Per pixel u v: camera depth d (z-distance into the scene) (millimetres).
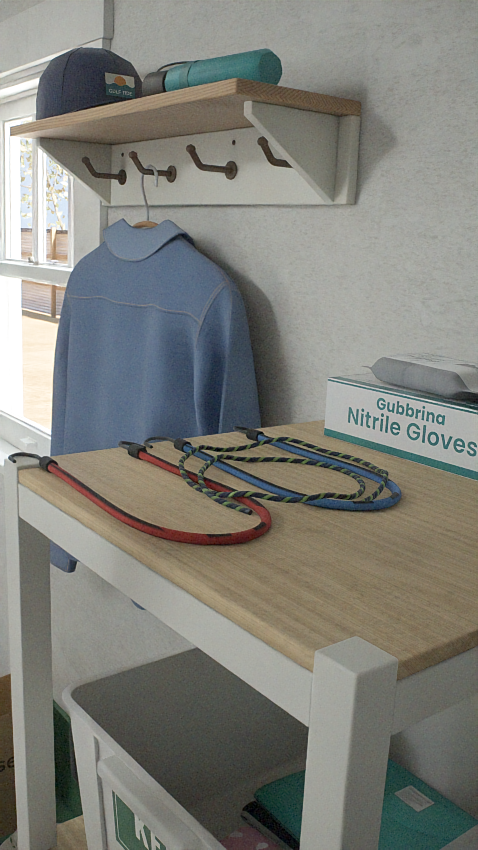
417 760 972
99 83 1259
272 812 859
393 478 758
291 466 783
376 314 1038
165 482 715
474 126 890
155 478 725
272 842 797
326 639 445
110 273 1372
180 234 1281
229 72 984
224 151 1221
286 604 486
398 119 973
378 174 1009
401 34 954
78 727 761
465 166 905
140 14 1398
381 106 992
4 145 2194
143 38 1398
